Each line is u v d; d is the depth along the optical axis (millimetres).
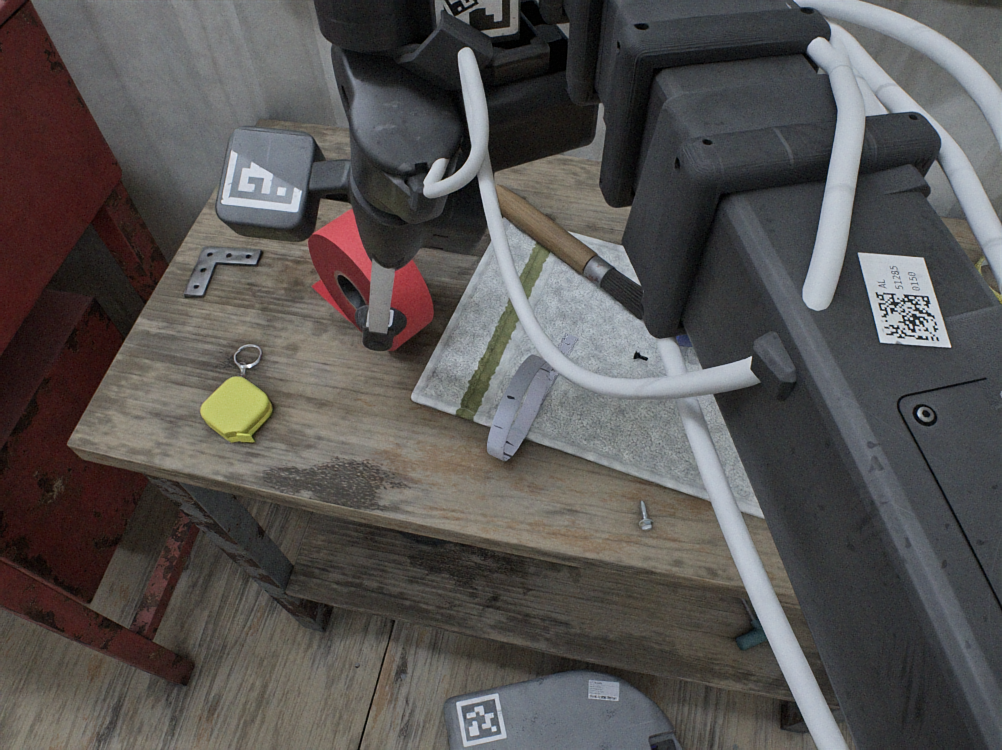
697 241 154
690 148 142
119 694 1135
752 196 143
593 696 985
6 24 577
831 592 127
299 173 355
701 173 139
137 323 645
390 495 553
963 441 113
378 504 549
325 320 643
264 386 607
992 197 689
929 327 125
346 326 639
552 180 736
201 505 712
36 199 657
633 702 980
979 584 100
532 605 960
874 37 617
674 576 522
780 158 140
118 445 578
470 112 250
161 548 1272
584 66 218
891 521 107
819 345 124
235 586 1235
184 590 1230
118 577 1242
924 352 122
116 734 1101
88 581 1001
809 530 132
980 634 96
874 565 112
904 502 108
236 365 619
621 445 569
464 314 640
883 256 134
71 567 959
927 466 111
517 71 266
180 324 644
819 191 144
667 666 914
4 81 590
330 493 554
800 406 127
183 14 714
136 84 852
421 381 603
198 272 671
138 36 788
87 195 727
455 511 545
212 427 577
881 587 111
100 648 893
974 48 594
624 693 987
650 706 978
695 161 140
